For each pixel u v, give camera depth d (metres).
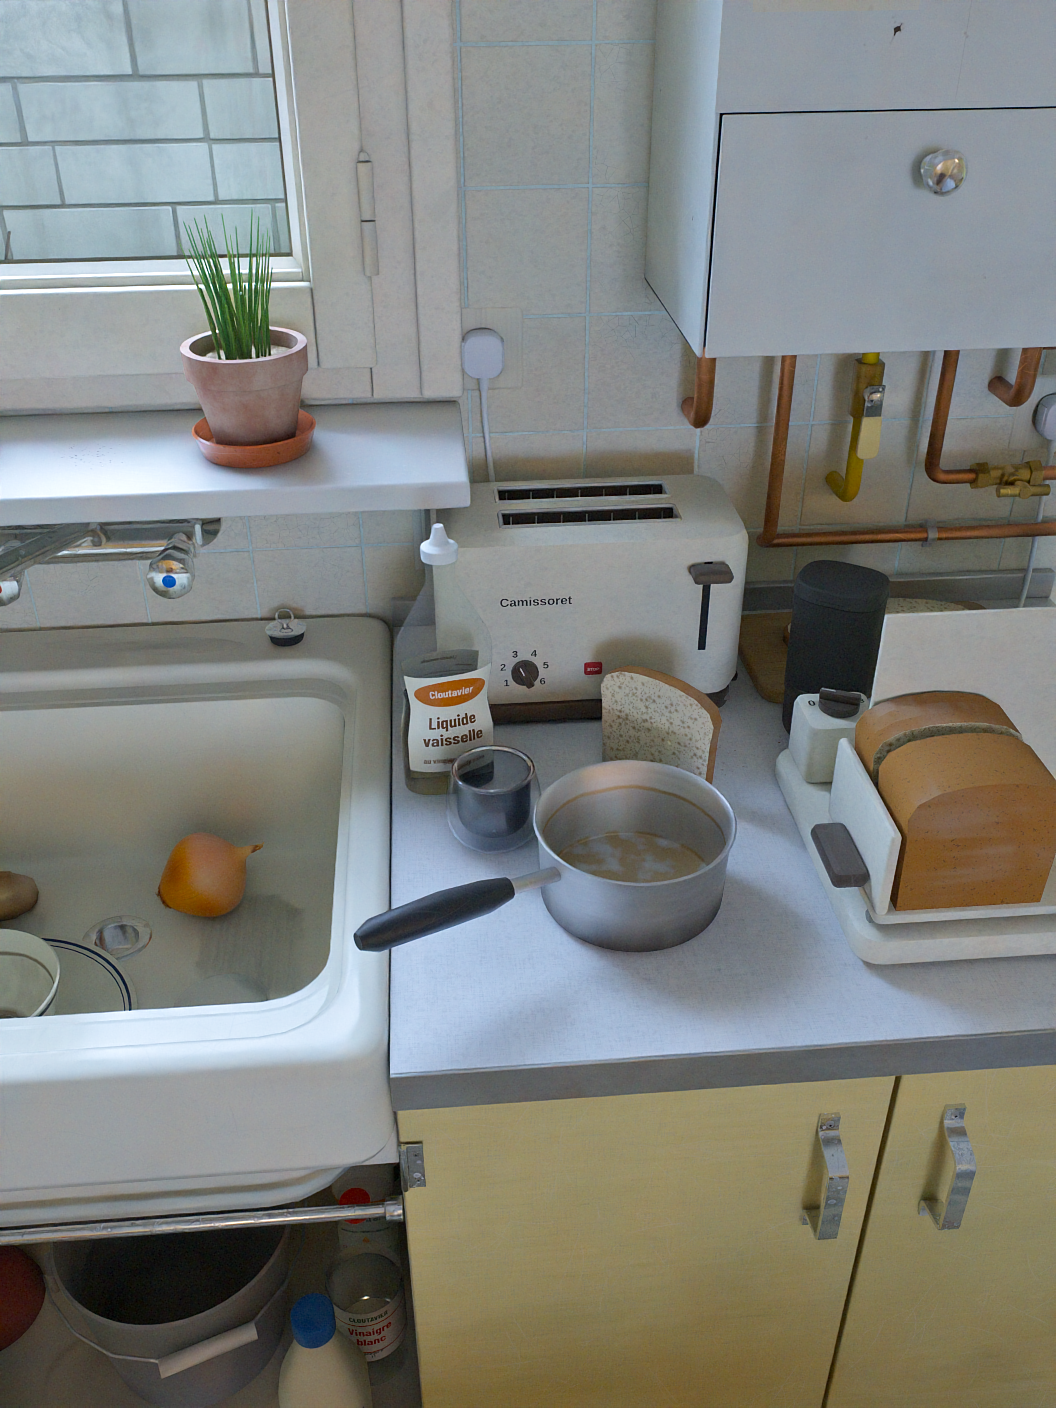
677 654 1.096
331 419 1.133
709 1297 0.985
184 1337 1.249
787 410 1.146
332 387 1.152
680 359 1.175
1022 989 0.853
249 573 1.256
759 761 1.082
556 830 0.953
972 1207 0.951
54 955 1.022
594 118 1.058
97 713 1.169
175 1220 0.889
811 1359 1.045
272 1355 1.400
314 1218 0.893
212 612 1.276
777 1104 0.868
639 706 1.025
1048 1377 1.092
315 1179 0.938
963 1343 1.051
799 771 1.008
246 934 1.157
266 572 1.257
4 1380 1.382
